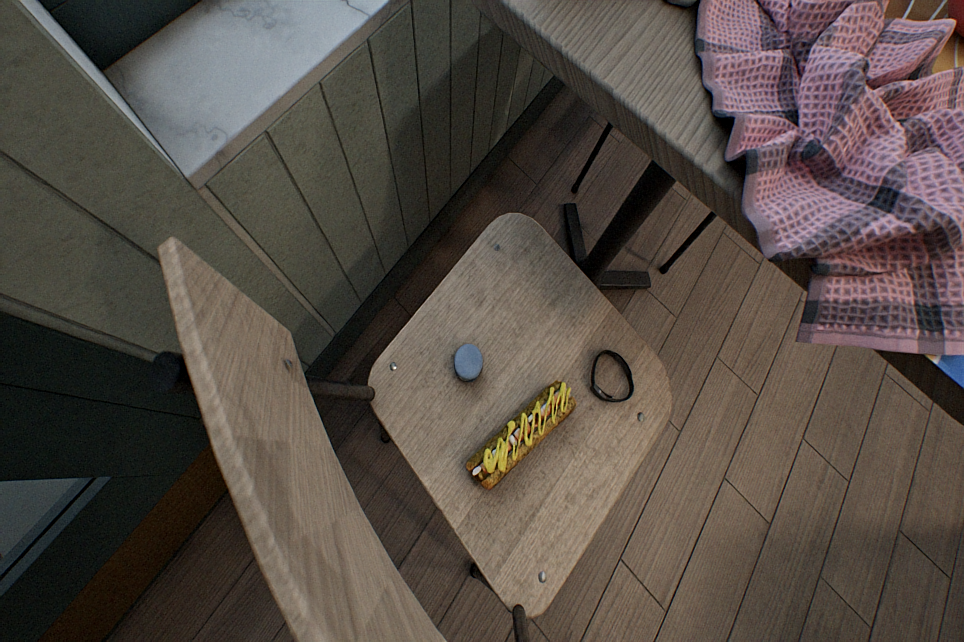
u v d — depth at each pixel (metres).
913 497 0.957
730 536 0.908
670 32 0.347
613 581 0.867
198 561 0.837
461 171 0.981
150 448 0.572
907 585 0.896
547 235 0.599
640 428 0.517
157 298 0.439
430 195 0.904
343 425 0.939
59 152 0.296
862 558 0.909
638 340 0.555
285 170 0.495
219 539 0.852
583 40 0.338
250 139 0.427
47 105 0.276
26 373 0.358
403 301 1.044
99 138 0.312
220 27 0.454
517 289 0.569
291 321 0.700
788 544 0.909
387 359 0.527
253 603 0.819
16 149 0.275
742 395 1.014
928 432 1.010
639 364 0.544
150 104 0.415
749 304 1.096
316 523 0.195
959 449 1.000
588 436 0.510
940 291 0.261
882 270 0.264
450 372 0.526
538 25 0.340
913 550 0.920
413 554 0.863
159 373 0.185
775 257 0.280
